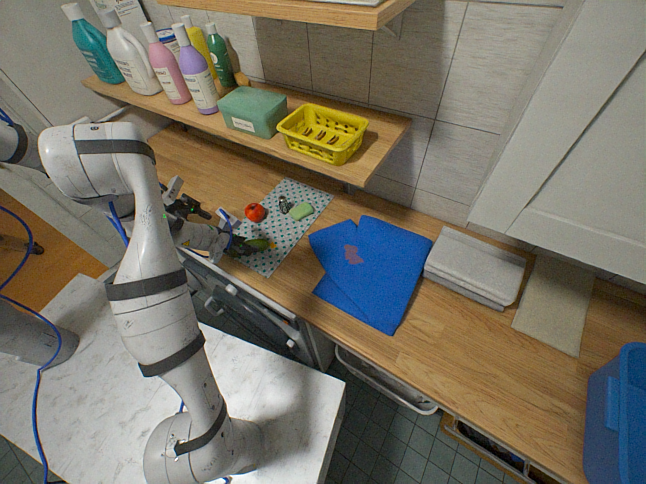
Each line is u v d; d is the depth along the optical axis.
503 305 0.715
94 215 1.759
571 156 0.324
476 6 0.541
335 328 0.770
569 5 0.366
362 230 0.931
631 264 0.367
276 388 0.693
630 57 0.241
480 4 0.536
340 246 0.922
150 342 0.340
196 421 0.361
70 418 0.686
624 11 0.226
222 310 1.372
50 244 2.246
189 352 0.364
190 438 0.369
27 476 1.340
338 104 0.845
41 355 0.714
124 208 0.453
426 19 0.598
